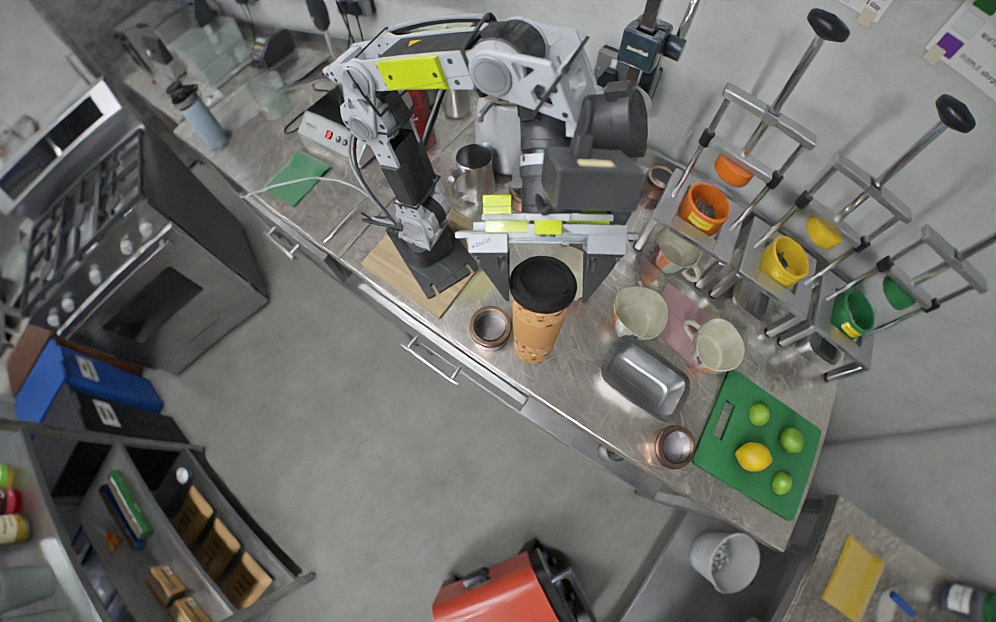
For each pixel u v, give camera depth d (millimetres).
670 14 540
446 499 1406
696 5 395
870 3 290
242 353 1681
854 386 906
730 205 673
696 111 682
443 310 741
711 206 685
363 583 1269
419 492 1420
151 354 1377
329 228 846
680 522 1155
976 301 428
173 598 726
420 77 326
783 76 488
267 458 1479
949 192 372
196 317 1451
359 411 1558
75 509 849
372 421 1540
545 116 332
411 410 1554
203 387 1615
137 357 1319
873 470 902
